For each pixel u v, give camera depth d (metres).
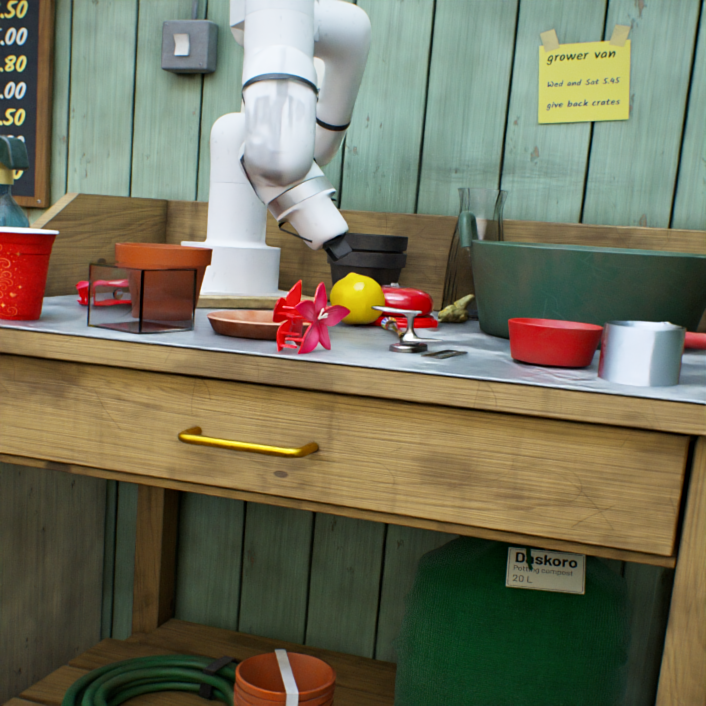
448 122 1.494
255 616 1.721
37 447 1.076
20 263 1.079
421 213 1.527
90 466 1.060
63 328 1.055
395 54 1.505
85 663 1.558
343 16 1.271
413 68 1.499
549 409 0.881
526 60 1.446
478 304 1.252
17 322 1.082
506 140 1.472
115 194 1.691
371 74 1.521
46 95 1.687
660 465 0.869
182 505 1.736
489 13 1.453
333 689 1.142
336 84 1.341
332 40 1.277
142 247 1.151
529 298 1.157
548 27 1.429
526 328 0.976
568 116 1.435
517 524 0.918
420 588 1.291
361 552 1.641
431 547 1.601
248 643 1.665
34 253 1.083
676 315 1.152
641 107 1.405
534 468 0.905
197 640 1.665
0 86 1.712
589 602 1.222
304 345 0.972
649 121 1.404
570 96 1.431
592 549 0.911
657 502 0.875
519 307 1.170
